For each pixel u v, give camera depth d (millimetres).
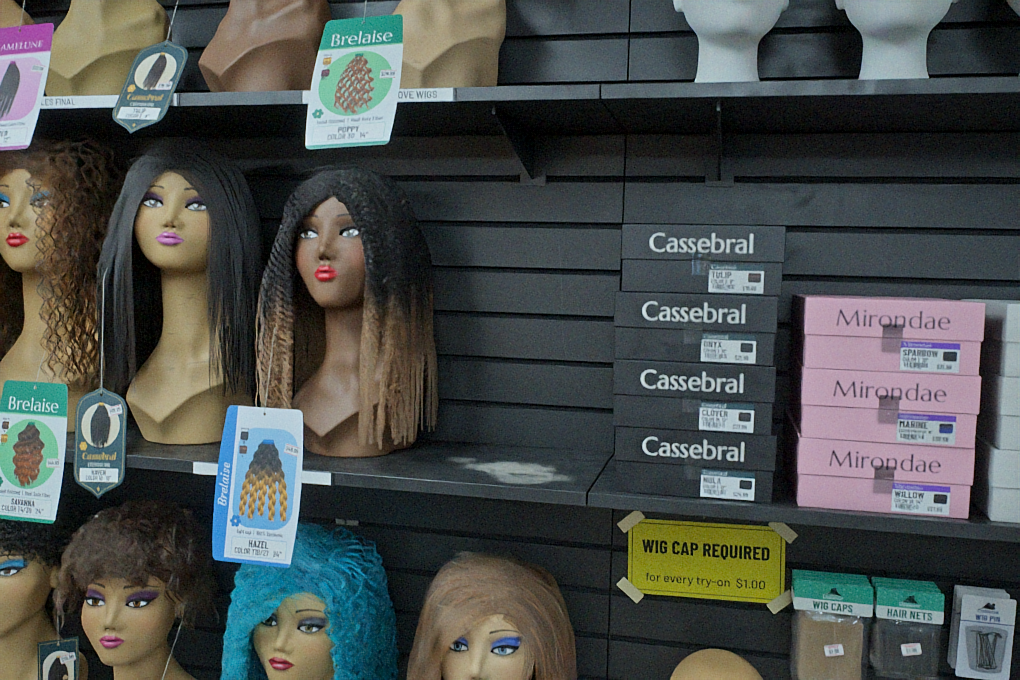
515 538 1601
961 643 1364
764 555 1493
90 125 1571
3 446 1459
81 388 1591
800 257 1454
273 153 1650
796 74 1439
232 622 1421
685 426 1227
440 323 1597
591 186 1523
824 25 1425
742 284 1202
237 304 1445
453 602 1356
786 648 1495
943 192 1400
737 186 1470
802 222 1450
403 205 1407
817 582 1398
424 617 1382
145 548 1479
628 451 1250
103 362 1609
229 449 1371
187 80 1681
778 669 1500
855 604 1386
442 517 1618
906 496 1175
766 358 1196
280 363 1399
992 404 1181
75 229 1545
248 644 1543
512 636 1345
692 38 1472
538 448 1555
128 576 1453
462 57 1378
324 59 1318
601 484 1301
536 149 1537
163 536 1511
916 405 1159
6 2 1617
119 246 1423
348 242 1368
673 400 1229
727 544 1506
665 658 1542
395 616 1564
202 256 1459
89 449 1426
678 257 1218
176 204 1430
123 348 1443
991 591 1398
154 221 1430
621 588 1550
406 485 1309
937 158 1399
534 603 1368
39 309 1452
